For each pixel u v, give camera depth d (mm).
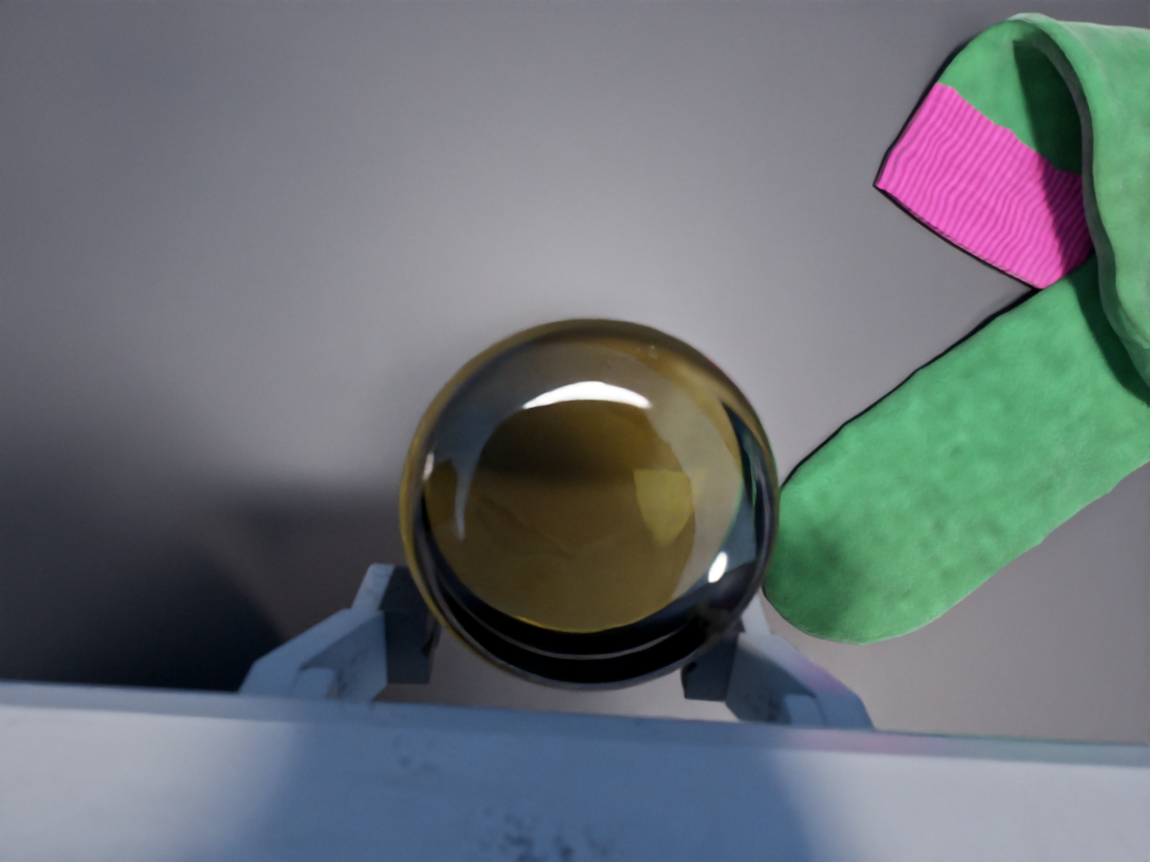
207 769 94
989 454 229
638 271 225
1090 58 193
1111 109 193
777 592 234
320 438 227
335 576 233
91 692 105
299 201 217
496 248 222
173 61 211
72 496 226
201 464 226
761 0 216
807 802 97
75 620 231
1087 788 102
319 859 85
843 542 232
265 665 122
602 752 101
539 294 224
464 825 90
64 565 228
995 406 226
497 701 241
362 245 220
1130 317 204
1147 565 245
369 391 226
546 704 242
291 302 221
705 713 245
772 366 230
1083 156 200
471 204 220
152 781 92
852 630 236
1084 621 247
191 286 219
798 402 232
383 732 102
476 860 86
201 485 227
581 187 221
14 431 222
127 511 227
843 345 231
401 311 223
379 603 141
